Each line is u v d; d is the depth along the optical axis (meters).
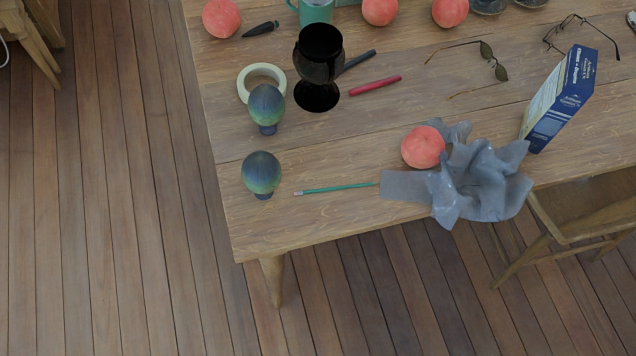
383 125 1.000
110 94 1.891
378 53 1.090
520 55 1.113
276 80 1.035
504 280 1.557
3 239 1.601
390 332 1.544
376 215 0.906
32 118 1.821
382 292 1.601
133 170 1.747
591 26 1.171
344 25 1.121
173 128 1.839
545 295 1.632
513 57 1.109
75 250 1.600
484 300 1.611
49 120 1.820
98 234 1.630
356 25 1.123
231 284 1.582
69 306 1.517
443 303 1.597
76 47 1.987
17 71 1.913
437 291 1.615
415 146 0.900
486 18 1.161
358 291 1.598
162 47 2.015
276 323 1.534
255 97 0.868
